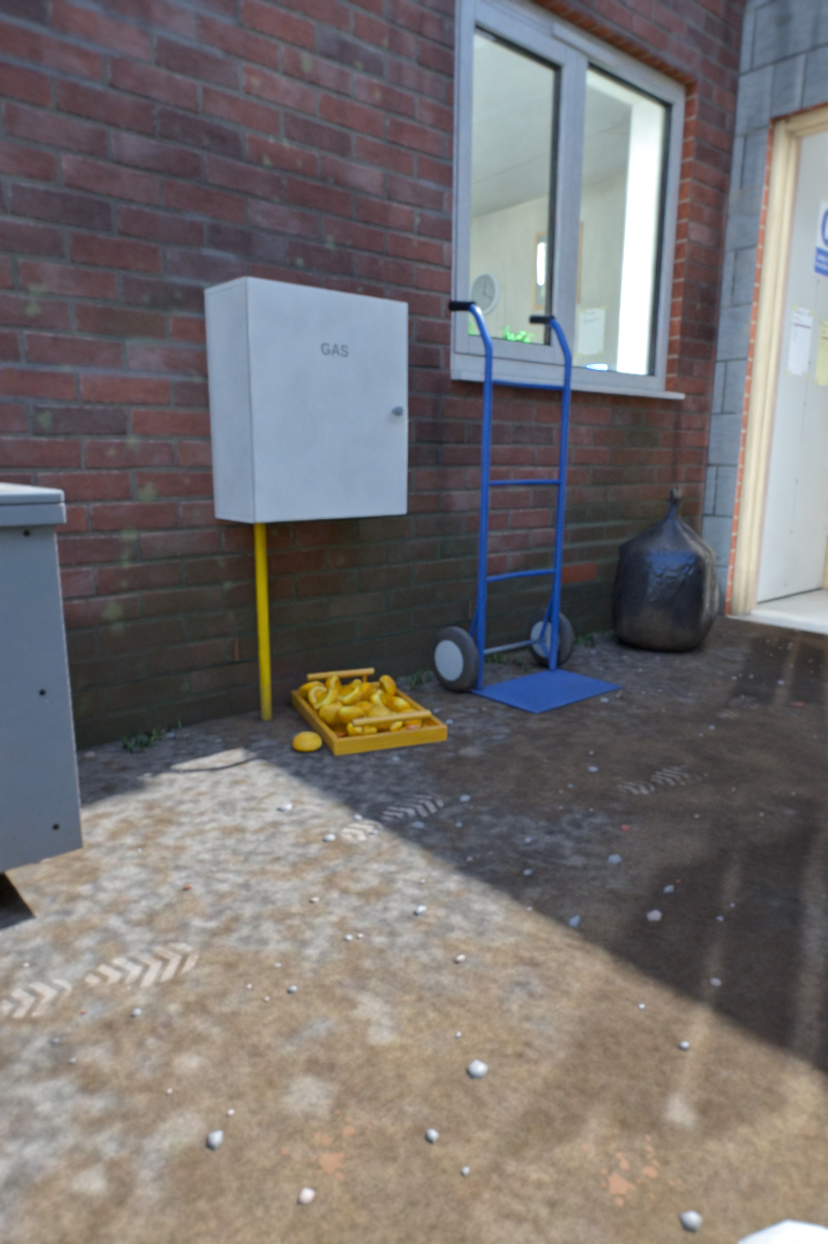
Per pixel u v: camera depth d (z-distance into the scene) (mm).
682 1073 949
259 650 2153
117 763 1883
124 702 2022
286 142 2061
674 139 3173
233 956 1164
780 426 3821
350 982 1108
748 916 1274
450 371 2549
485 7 2453
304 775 1820
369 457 2131
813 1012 1054
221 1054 974
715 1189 799
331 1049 983
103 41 1744
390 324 2104
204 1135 858
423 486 2556
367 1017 1040
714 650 3019
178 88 1862
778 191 3279
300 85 2059
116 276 1845
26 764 1211
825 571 4406
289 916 1265
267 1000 1069
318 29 2067
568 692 2449
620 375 3196
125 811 1632
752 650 3023
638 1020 1037
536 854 1467
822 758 1944
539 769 1864
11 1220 762
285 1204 780
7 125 1654
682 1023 1032
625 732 2117
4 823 1204
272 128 2029
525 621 2987
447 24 2322
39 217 1720
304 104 2075
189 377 1997
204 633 2135
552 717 2235
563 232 2839
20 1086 923
